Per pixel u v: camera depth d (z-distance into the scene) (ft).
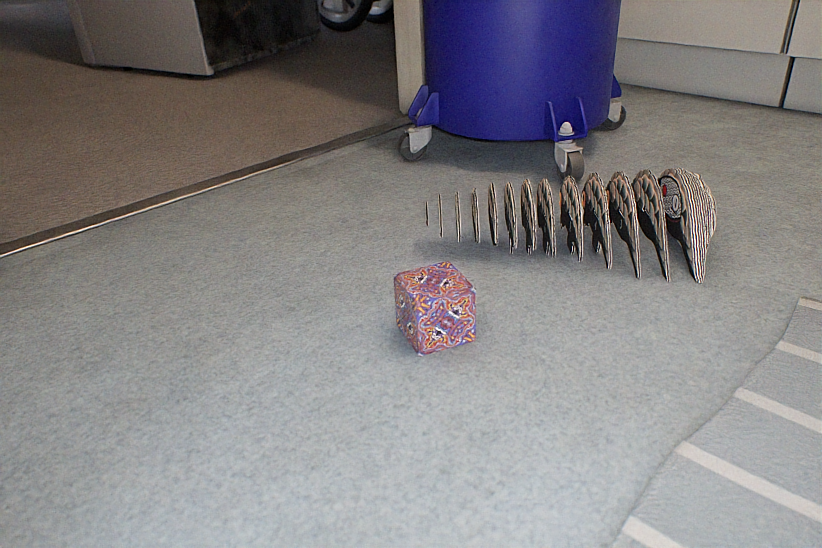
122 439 1.811
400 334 2.180
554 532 1.487
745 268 2.451
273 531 1.524
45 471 1.723
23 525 1.578
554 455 1.687
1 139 4.241
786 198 2.961
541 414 1.819
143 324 2.303
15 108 4.888
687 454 1.649
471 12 3.041
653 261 2.526
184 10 5.158
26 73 5.910
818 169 3.229
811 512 1.494
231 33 5.476
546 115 3.172
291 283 2.503
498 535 1.486
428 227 2.872
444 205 3.068
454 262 2.589
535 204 3.031
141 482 1.673
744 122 3.895
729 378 1.918
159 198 3.256
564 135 3.171
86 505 1.619
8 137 4.273
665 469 1.610
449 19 3.139
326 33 7.099
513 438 1.744
